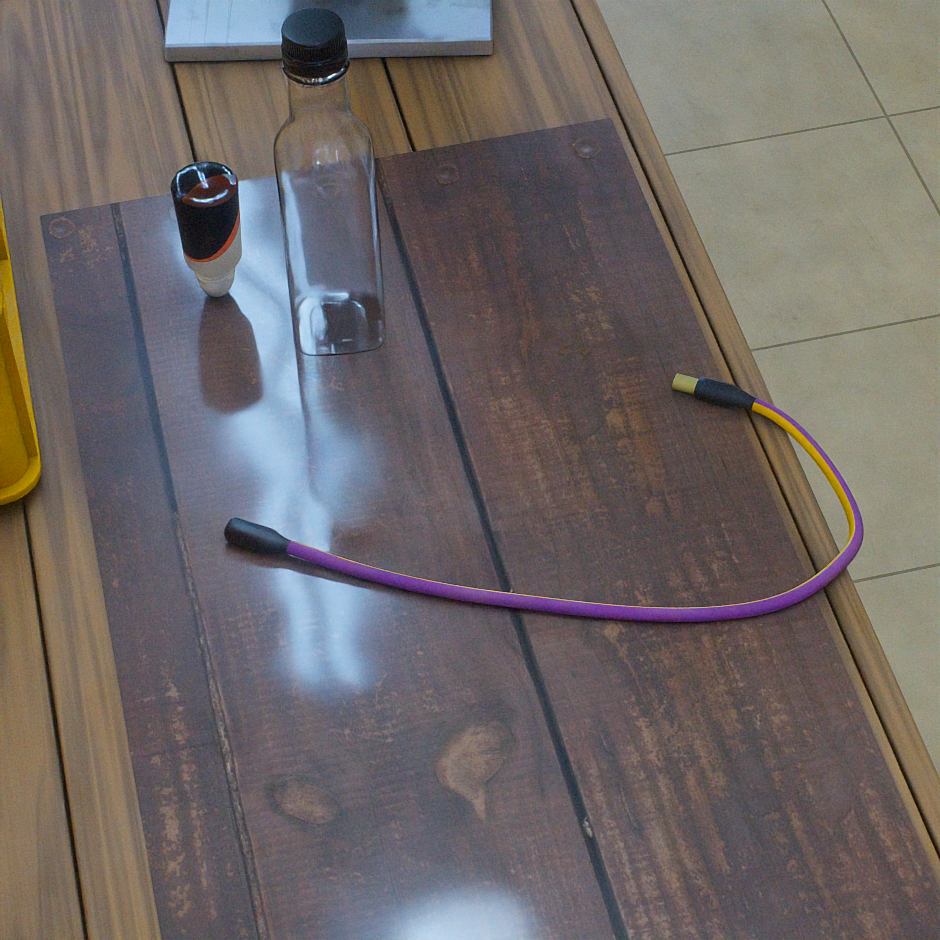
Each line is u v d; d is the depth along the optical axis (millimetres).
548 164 1353
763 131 2525
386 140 1371
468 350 1255
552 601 1132
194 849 1053
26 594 1153
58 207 1339
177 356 1257
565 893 1033
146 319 1276
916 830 1052
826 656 1116
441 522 1176
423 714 1099
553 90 1398
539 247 1307
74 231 1324
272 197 1339
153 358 1257
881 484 2190
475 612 1138
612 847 1048
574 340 1259
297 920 1027
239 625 1136
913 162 2486
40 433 1223
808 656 1116
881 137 2514
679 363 1246
